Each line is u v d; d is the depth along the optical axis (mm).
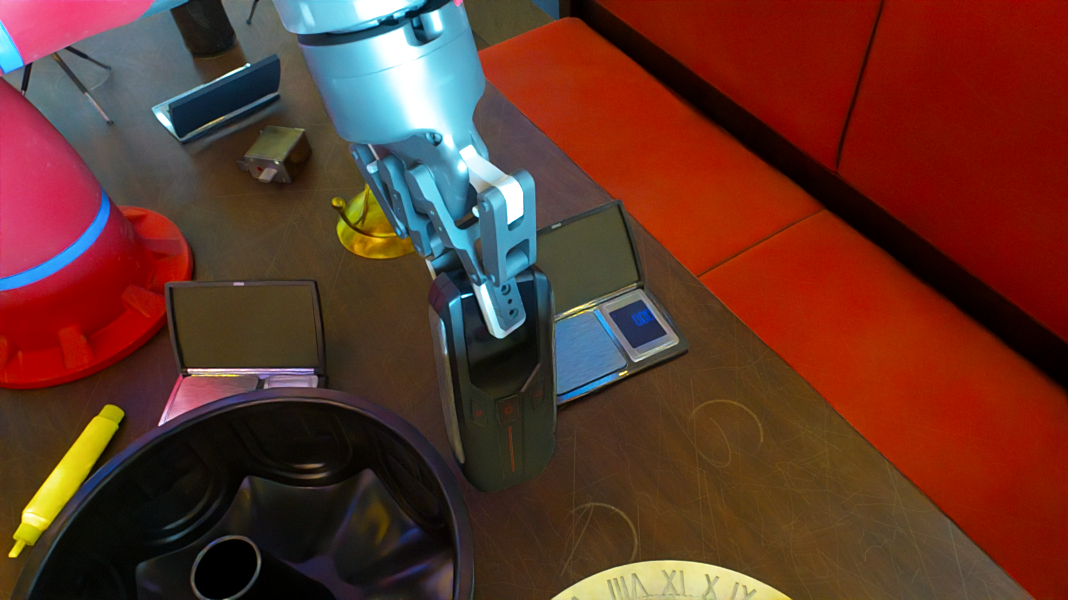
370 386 625
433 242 430
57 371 641
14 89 574
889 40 855
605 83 1331
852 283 1020
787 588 504
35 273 605
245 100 848
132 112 883
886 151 929
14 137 555
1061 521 805
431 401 612
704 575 506
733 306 1010
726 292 1025
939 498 830
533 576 519
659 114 1270
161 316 673
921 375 926
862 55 901
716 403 594
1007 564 781
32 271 602
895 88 877
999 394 904
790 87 1021
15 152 556
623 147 1224
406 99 330
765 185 1150
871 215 1081
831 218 1105
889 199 966
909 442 873
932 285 1043
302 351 621
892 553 514
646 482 557
